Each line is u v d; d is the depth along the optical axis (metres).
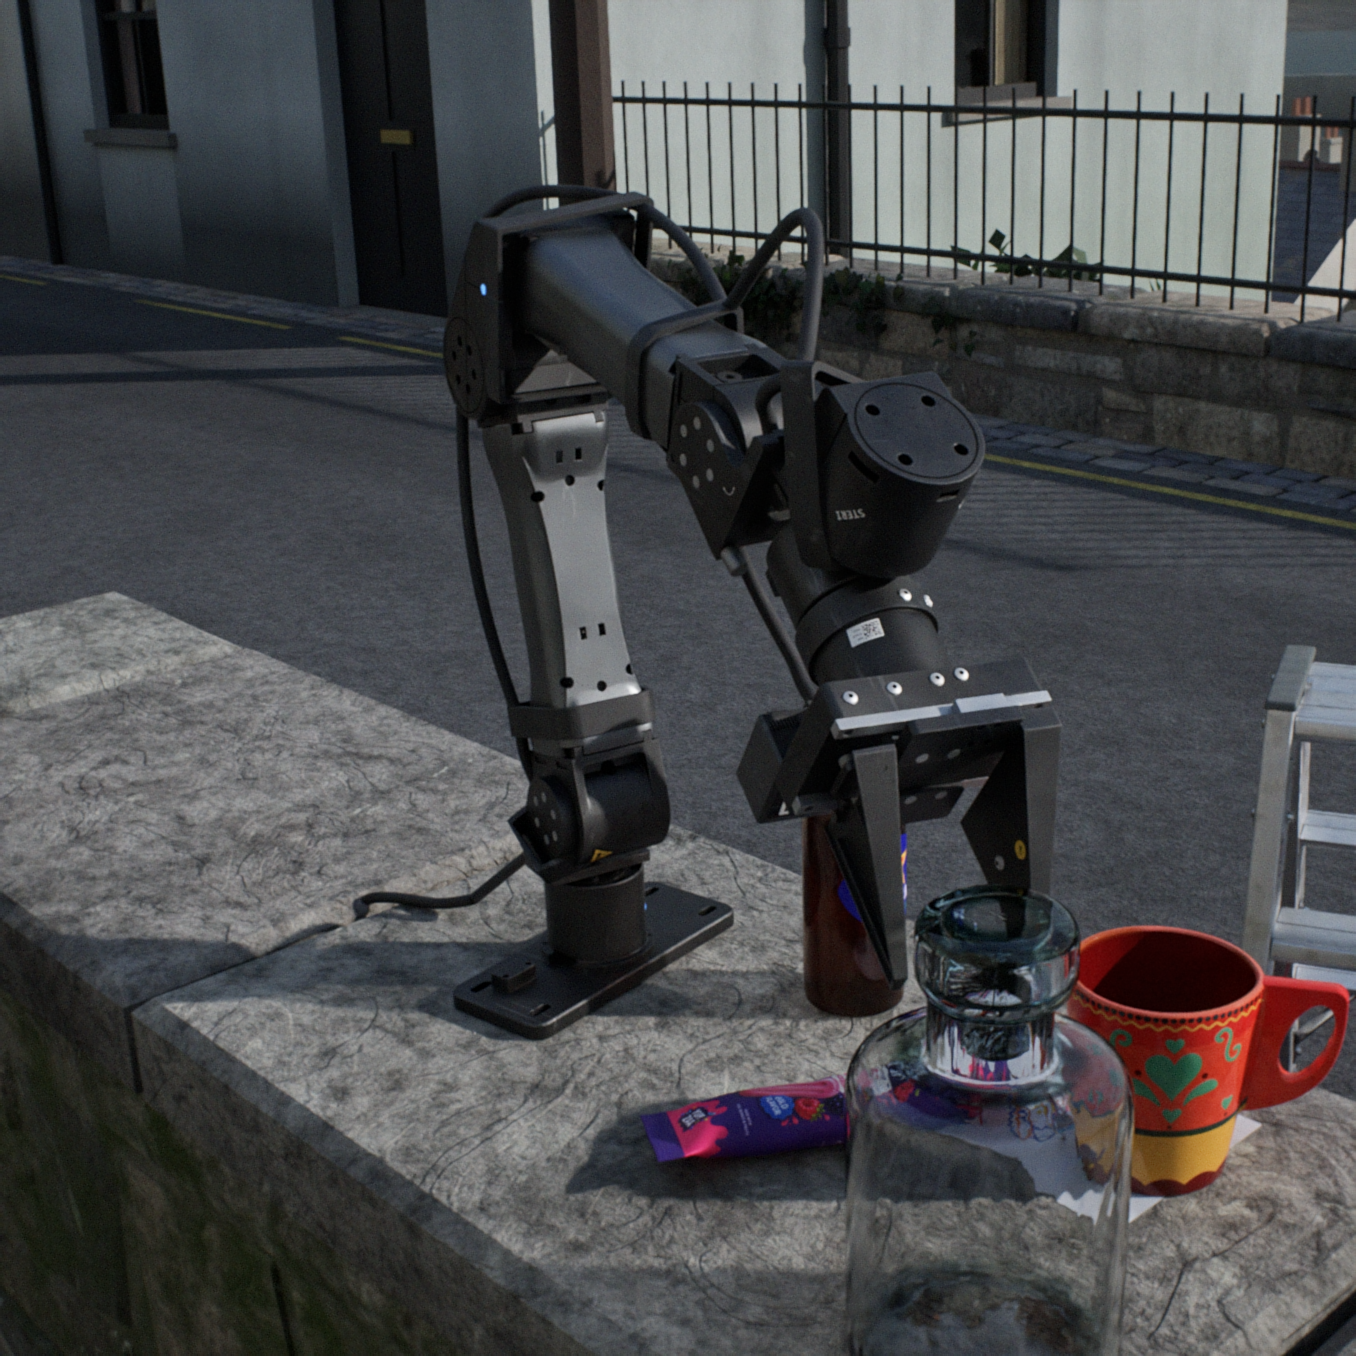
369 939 1.257
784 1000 1.162
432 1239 0.970
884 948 0.802
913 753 0.800
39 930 1.292
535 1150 1.020
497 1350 0.951
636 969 1.179
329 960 1.230
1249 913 2.093
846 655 0.832
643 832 1.141
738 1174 0.992
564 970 1.181
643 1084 1.076
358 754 1.559
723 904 1.257
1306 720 2.085
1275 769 2.088
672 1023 1.139
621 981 1.169
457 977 1.203
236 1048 1.129
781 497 0.870
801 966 1.201
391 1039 1.132
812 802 0.831
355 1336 1.124
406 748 1.566
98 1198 1.376
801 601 0.857
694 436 0.893
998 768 0.831
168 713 1.665
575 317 1.001
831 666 0.838
